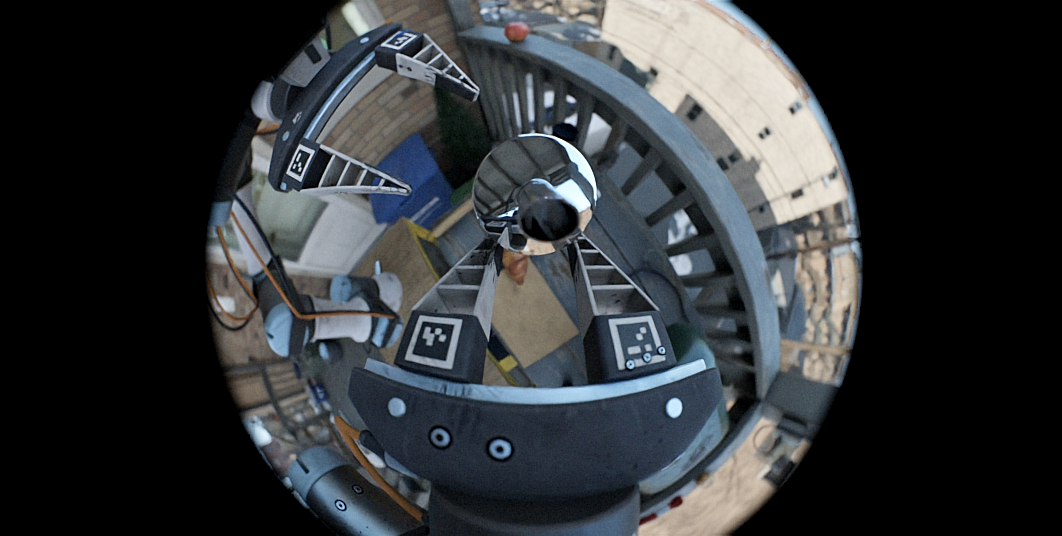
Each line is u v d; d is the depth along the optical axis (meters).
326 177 0.050
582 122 0.466
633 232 0.479
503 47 0.346
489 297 0.081
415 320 0.059
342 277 0.290
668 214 0.423
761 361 0.205
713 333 0.446
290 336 0.085
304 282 0.885
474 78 0.723
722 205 0.246
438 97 0.610
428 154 0.788
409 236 0.502
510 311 0.465
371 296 0.316
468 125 0.865
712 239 0.316
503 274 0.475
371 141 0.701
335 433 0.974
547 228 0.062
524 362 0.450
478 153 1.077
